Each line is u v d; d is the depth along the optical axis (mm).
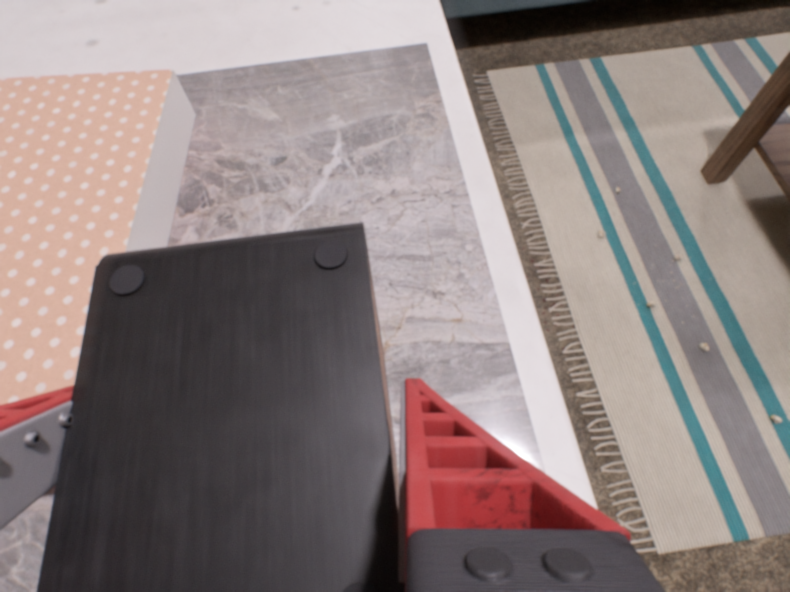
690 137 1260
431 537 53
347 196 253
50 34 326
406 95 285
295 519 91
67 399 103
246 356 106
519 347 213
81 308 193
